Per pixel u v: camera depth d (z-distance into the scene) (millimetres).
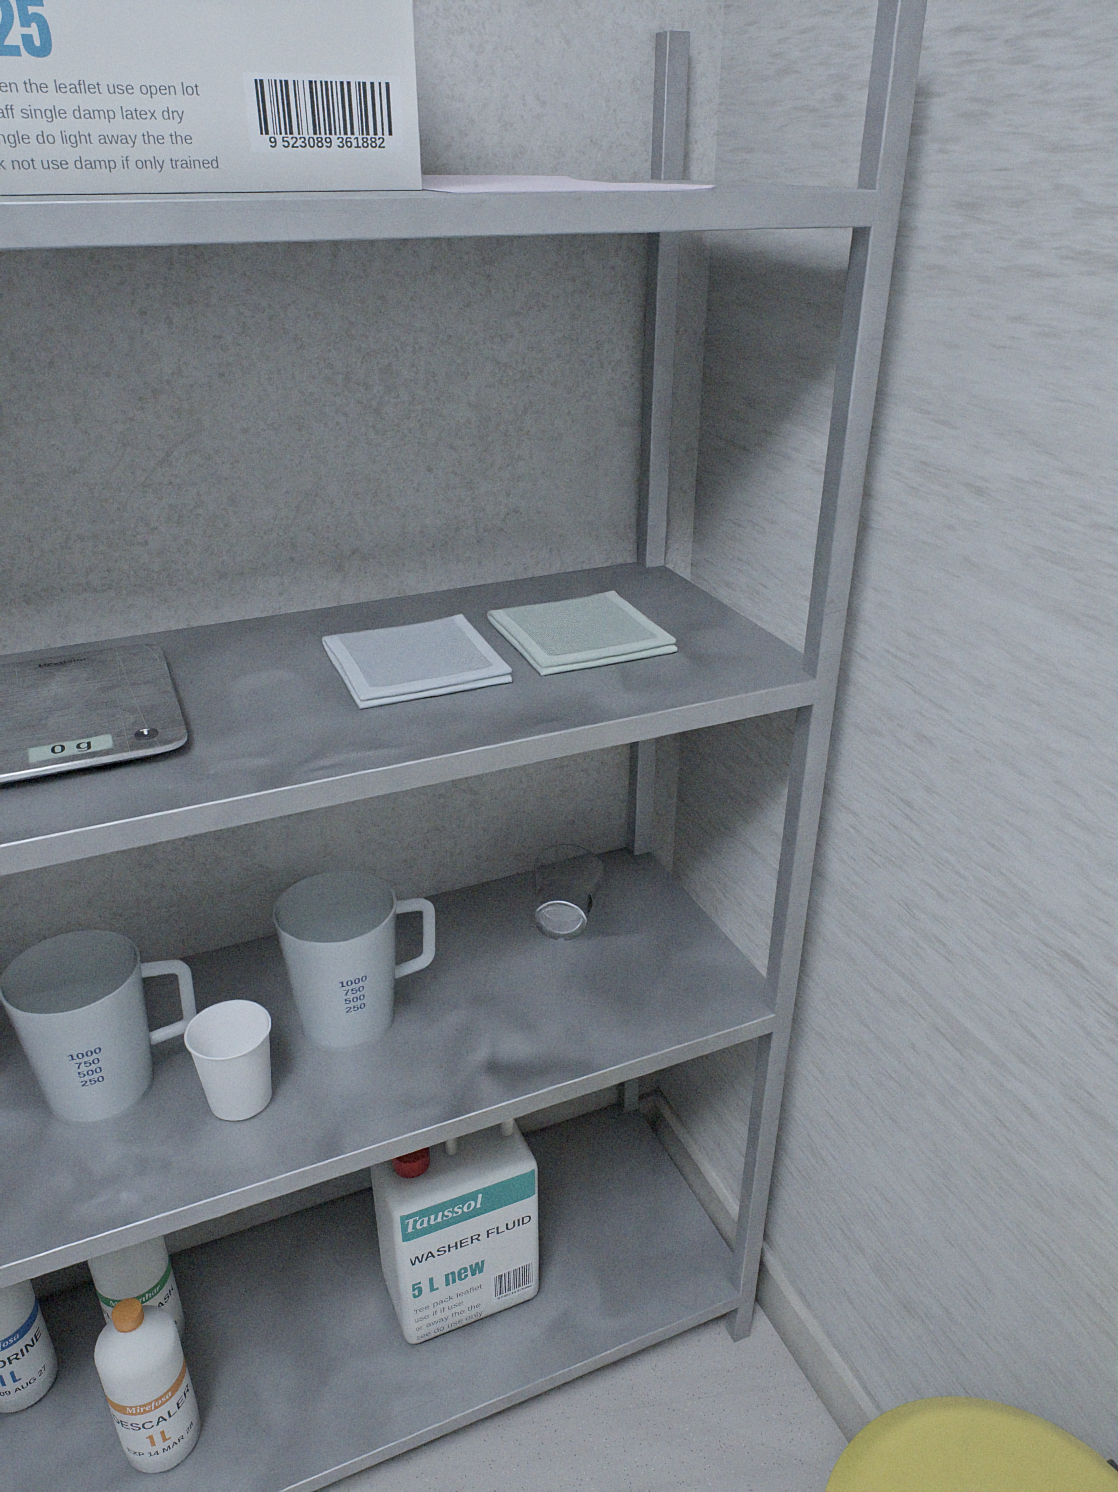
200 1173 1005
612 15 1022
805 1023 1284
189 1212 977
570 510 1229
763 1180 1323
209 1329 1374
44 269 929
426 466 1140
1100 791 823
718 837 1394
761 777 1270
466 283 1075
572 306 1128
